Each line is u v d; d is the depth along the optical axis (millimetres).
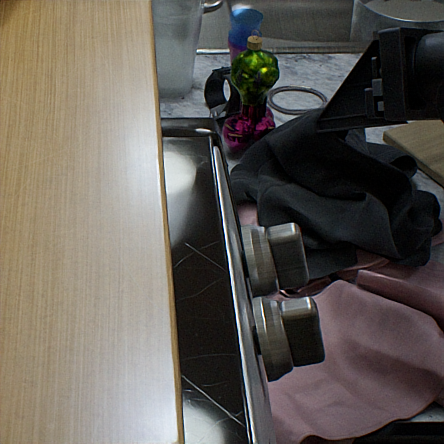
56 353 547
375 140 1223
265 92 1170
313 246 1045
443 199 1142
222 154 756
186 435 551
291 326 686
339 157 1093
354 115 1044
